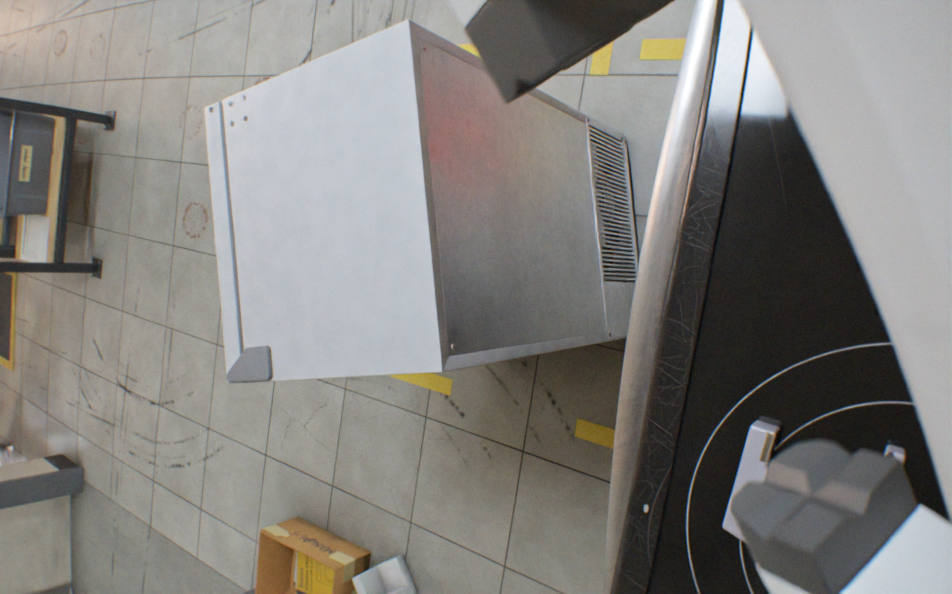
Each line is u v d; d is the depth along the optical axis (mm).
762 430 465
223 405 2497
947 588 71
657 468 527
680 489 519
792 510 84
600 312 1361
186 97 2579
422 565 1988
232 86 2422
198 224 2554
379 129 932
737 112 487
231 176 1114
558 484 1731
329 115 984
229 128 1113
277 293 1058
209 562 2574
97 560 3080
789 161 470
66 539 3214
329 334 997
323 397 2204
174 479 2686
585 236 1335
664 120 1555
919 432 425
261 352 1068
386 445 2056
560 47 64
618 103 1616
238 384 2445
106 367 2958
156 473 2758
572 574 1715
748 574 491
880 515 78
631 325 636
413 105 897
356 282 964
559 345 1186
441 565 1949
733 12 485
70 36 3128
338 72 972
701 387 508
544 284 1161
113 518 2970
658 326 629
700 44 591
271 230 1062
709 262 501
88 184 3014
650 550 532
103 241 2946
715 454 504
